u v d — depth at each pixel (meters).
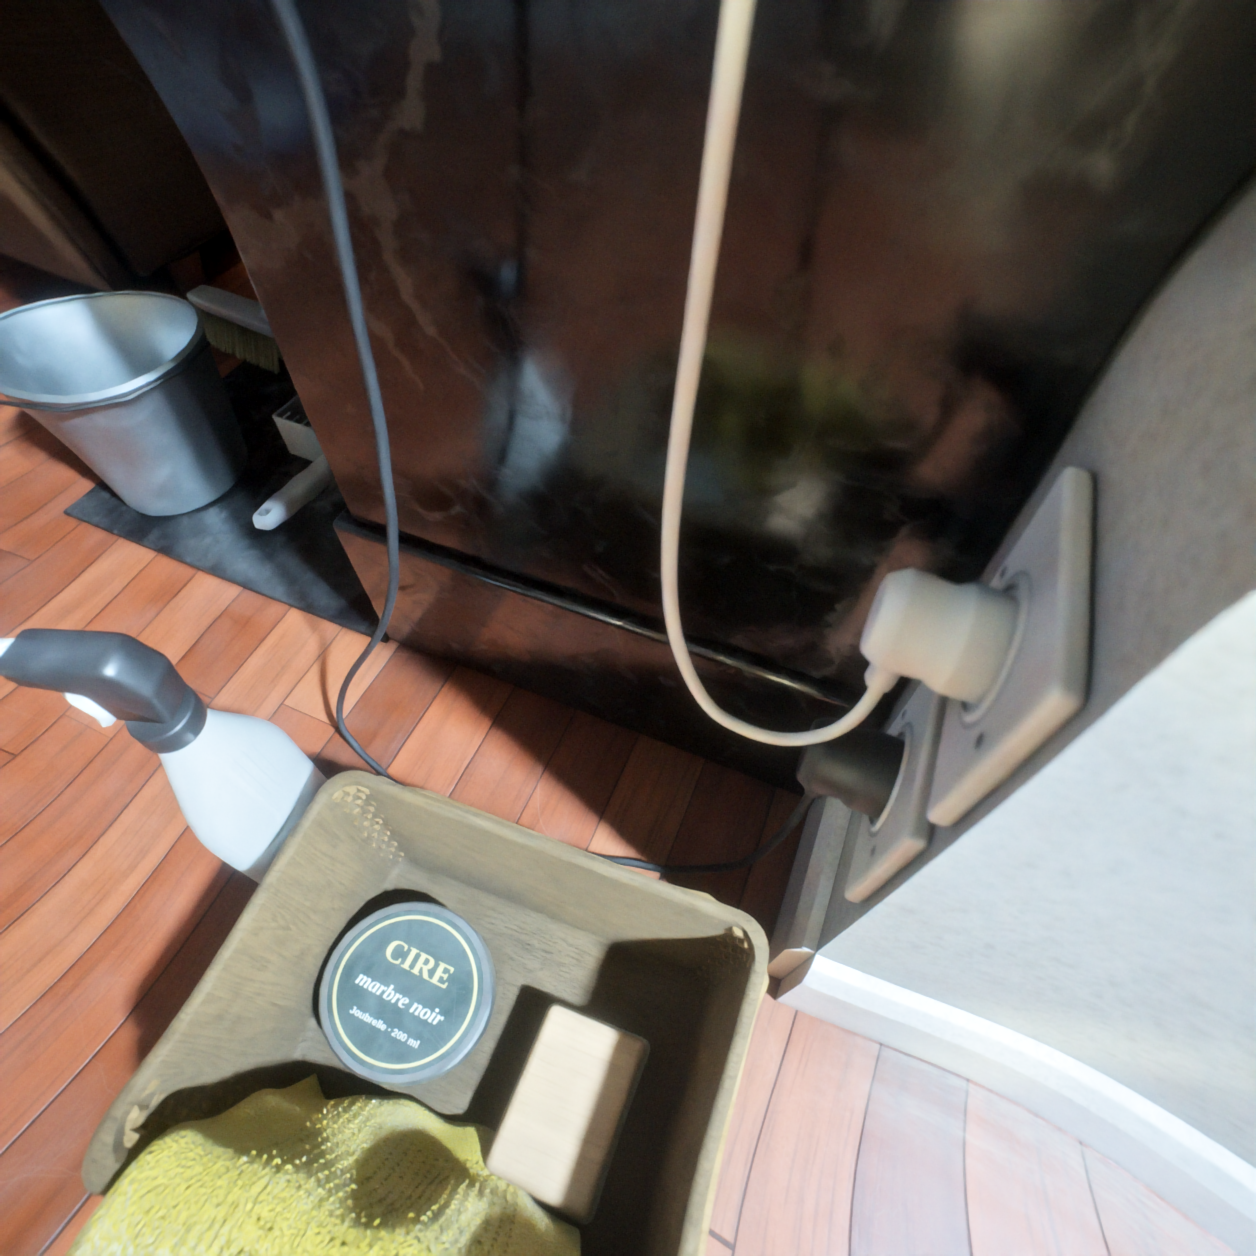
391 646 0.588
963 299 0.211
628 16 0.188
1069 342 0.208
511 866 0.405
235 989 0.345
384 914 0.422
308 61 0.174
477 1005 0.393
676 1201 0.299
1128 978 0.236
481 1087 0.397
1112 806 0.164
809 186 0.204
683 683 0.445
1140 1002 0.247
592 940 0.446
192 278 0.897
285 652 0.584
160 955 0.443
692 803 0.509
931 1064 0.410
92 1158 0.297
